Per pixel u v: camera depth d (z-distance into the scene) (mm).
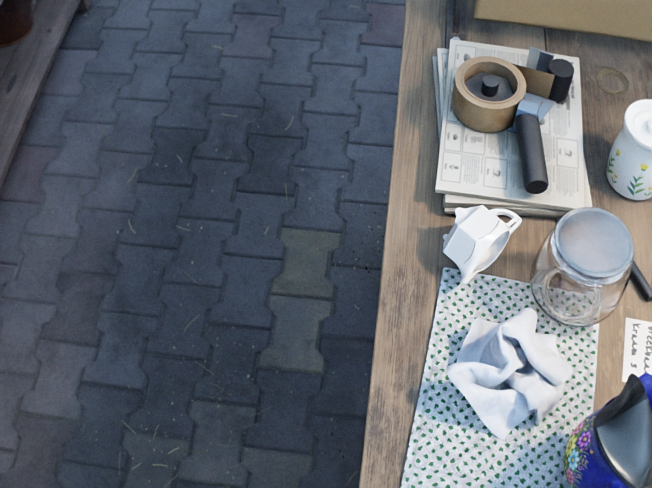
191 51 2607
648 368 1016
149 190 2318
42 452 1913
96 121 2457
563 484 936
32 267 2187
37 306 2123
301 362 2042
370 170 2349
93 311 2117
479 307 1061
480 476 944
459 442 966
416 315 1061
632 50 1317
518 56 1251
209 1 2733
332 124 2440
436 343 1035
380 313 1063
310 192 2310
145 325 2095
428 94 1259
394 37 2631
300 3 2721
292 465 1903
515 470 947
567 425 975
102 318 2106
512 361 952
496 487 936
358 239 2228
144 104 2488
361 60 2577
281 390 2002
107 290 2149
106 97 2507
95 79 2549
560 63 1171
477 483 939
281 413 1971
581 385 1003
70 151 2396
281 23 2678
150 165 2365
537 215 1136
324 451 1921
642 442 791
